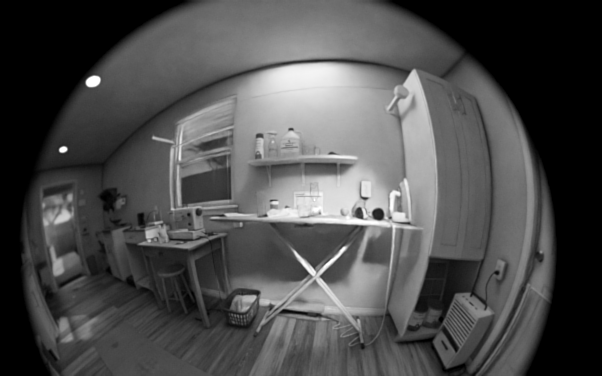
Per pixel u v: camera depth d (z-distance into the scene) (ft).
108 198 6.460
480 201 1.829
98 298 4.206
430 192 2.354
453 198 2.068
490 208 1.733
